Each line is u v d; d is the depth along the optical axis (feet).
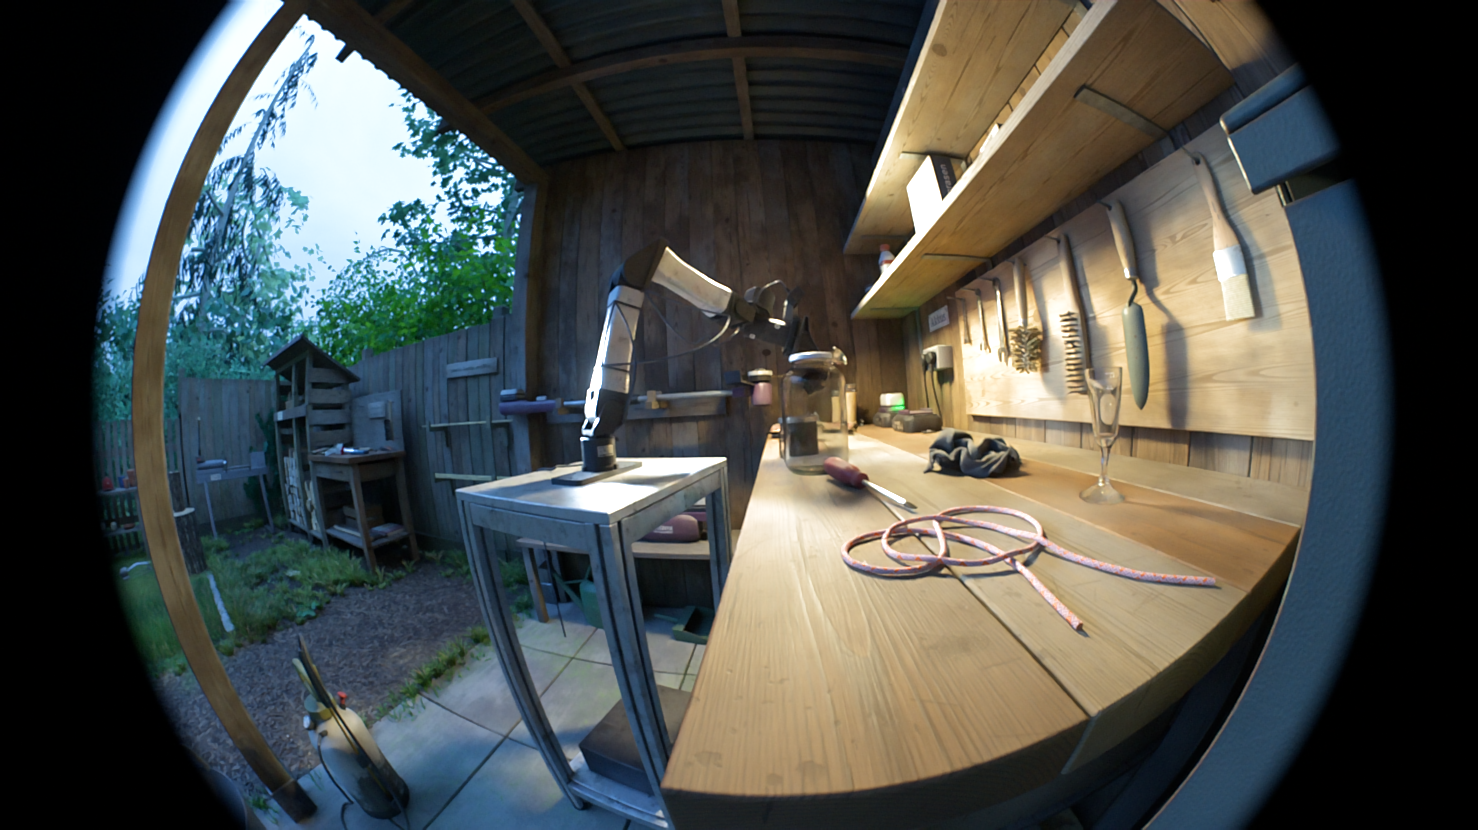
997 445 1.587
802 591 0.690
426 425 5.930
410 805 0.954
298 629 2.210
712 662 0.477
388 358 6.688
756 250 5.174
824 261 5.087
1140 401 1.036
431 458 6.551
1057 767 0.197
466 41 2.249
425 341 6.527
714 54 3.086
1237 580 0.196
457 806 1.213
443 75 2.646
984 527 0.870
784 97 4.196
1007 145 1.115
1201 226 0.558
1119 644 0.279
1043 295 1.842
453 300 7.351
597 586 1.324
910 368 4.828
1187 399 0.806
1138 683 0.195
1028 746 0.208
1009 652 0.375
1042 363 1.952
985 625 0.458
